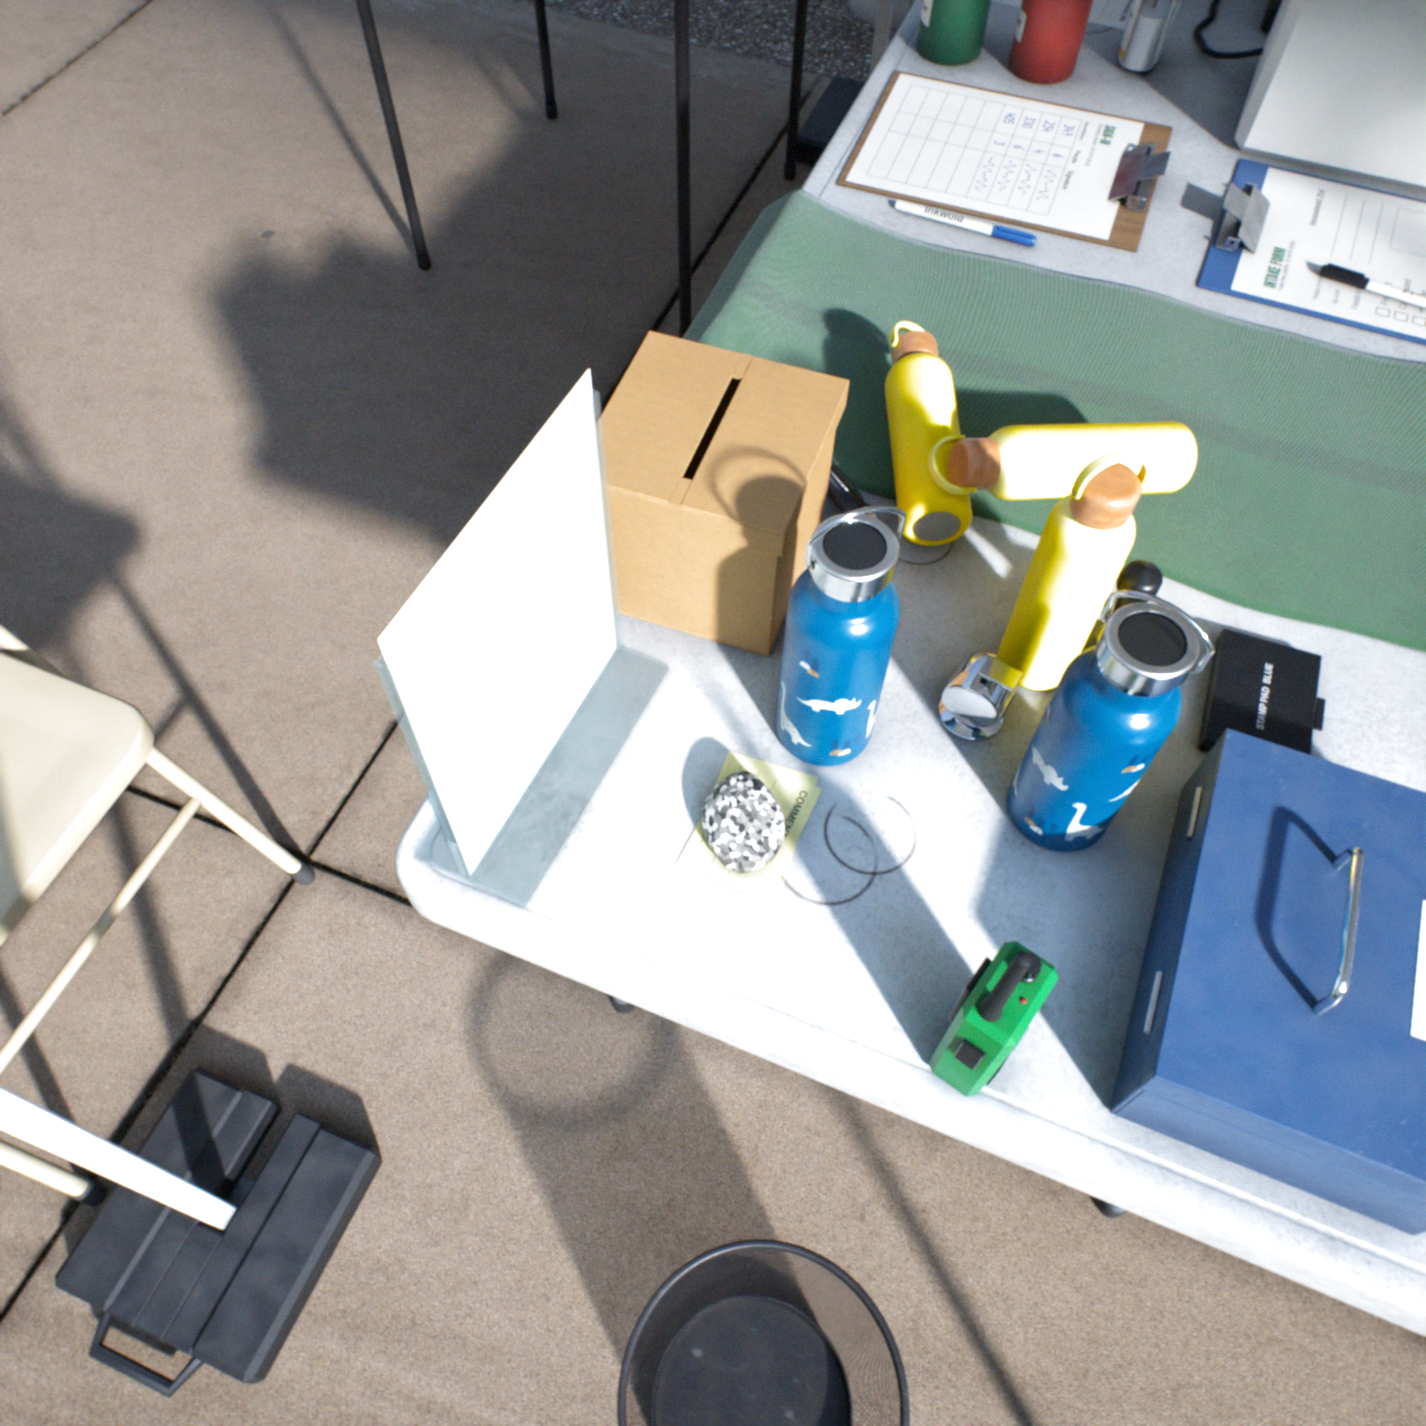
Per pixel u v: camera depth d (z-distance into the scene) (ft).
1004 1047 2.101
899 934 2.599
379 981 5.034
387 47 8.940
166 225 7.770
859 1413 4.205
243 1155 4.537
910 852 2.706
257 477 6.587
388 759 5.621
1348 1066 2.166
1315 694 2.888
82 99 8.518
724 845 2.630
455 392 6.968
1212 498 3.299
